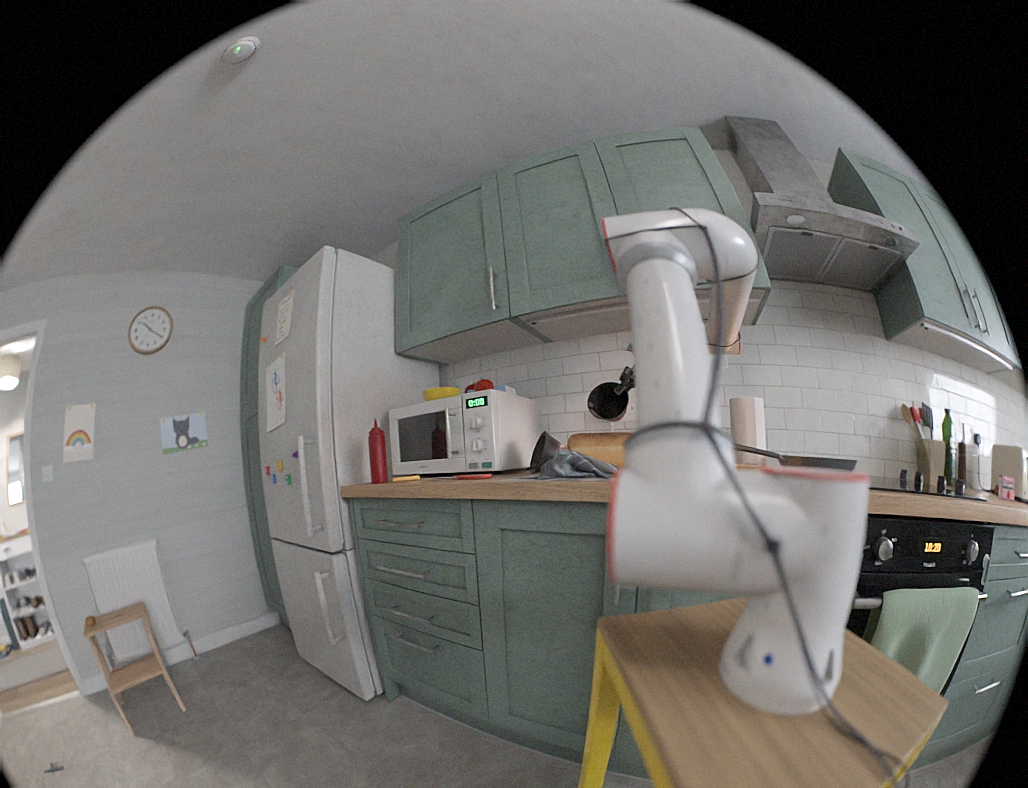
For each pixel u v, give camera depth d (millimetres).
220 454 1601
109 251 512
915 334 332
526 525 772
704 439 251
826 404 725
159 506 1283
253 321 1489
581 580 731
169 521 1340
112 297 745
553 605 779
